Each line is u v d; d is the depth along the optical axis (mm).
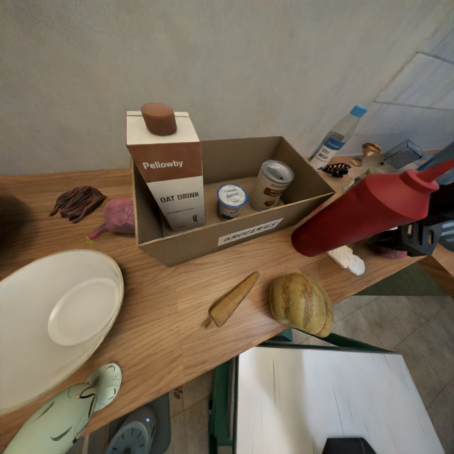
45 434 99
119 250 252
